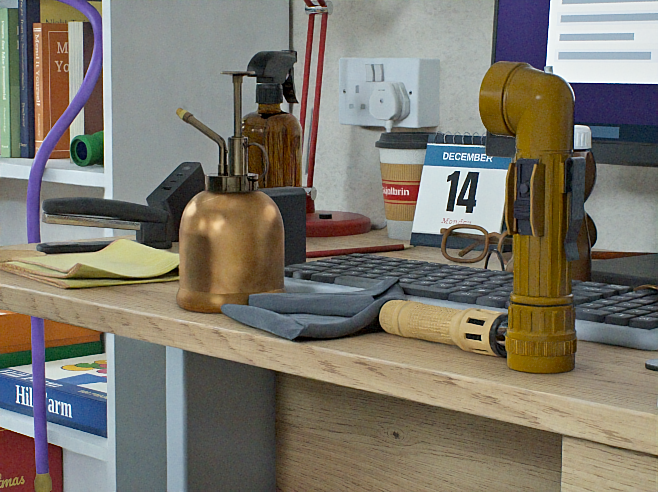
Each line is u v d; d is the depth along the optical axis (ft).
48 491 7.150
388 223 6.313
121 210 5.852
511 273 4.668
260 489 6.633
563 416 3.348
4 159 7.634
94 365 7.845
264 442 6.626
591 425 3.294
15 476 8.563
